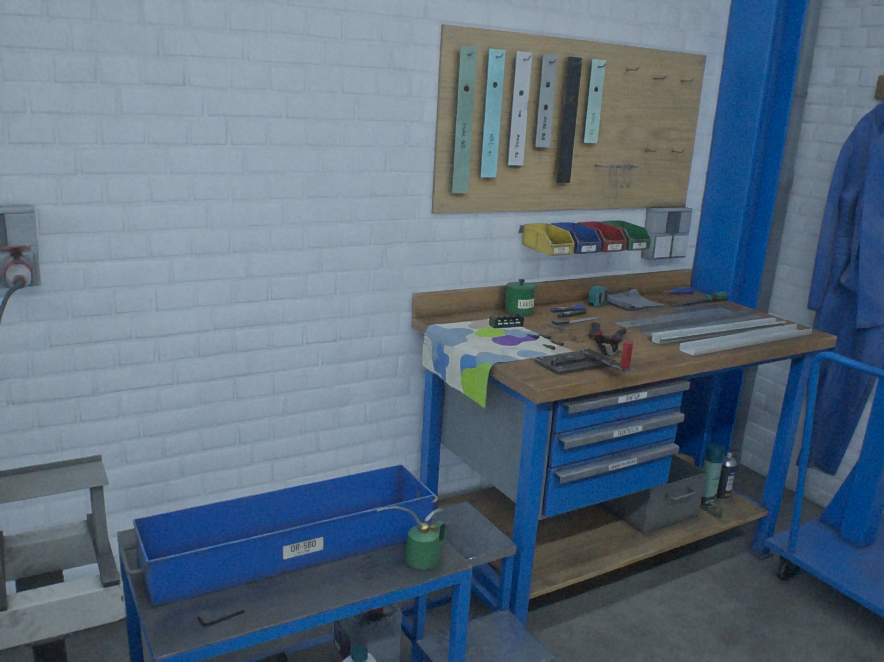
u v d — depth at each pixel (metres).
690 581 2.703
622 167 2.726
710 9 2.823
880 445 2.554
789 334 2.530
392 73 2.269
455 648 1.731
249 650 2.248
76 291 2.000
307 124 2.185
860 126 2.805
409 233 2.453
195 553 1.494
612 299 2.834
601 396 2.123
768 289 3.299
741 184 2.908
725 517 2.750
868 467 2.599
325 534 1.637
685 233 3.015
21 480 1.386
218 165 2.089
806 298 3.238
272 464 2.447
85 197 1.943
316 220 2.281
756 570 2.786
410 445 2.699
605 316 2.667
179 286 2.133
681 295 3.028
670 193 2.963
